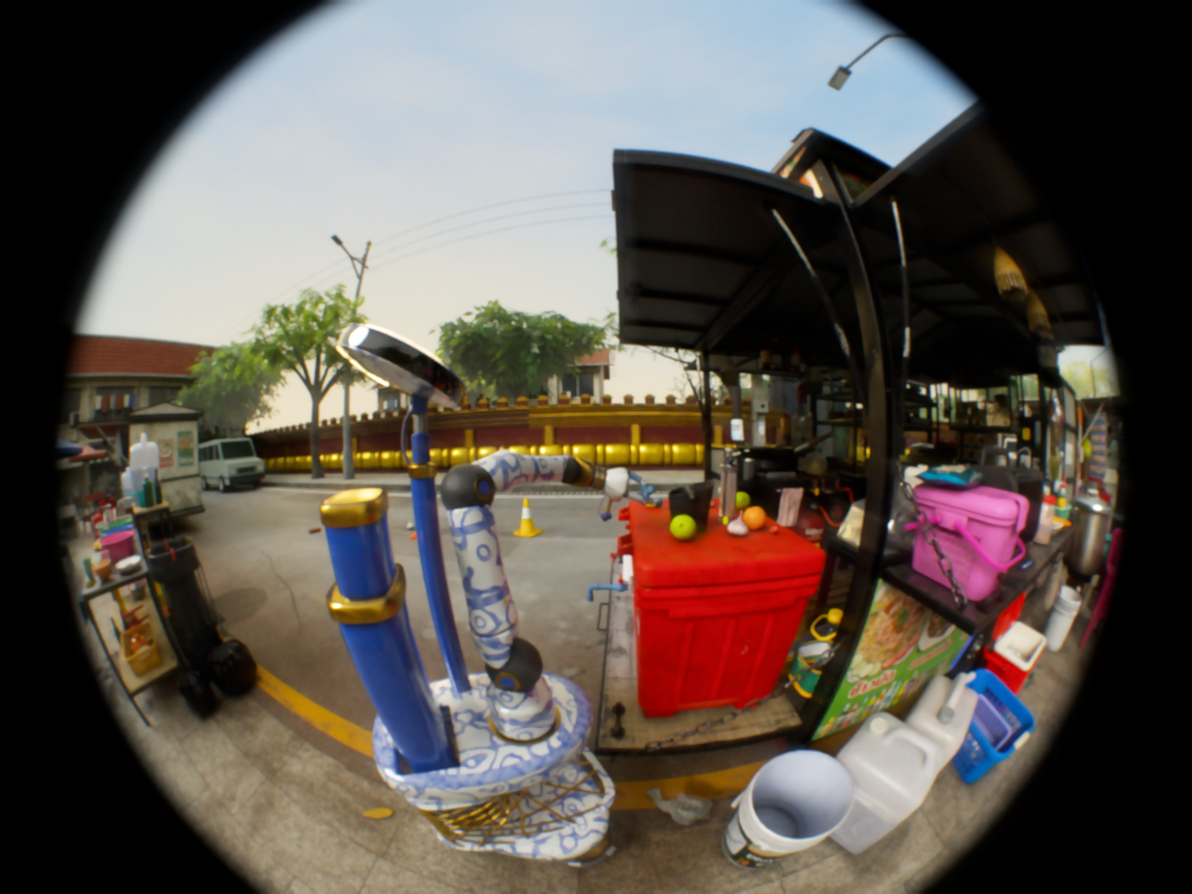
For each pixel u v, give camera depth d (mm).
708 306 1277
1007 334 609
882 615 494
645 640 679
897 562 519
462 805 335
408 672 356
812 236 566
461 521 463
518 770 389
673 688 692
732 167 441
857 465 1496
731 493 893
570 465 760
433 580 548
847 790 290
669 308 1373
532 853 332
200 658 460
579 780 583
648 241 830
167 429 1565
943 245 305
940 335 1328
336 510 306
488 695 485
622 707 789
